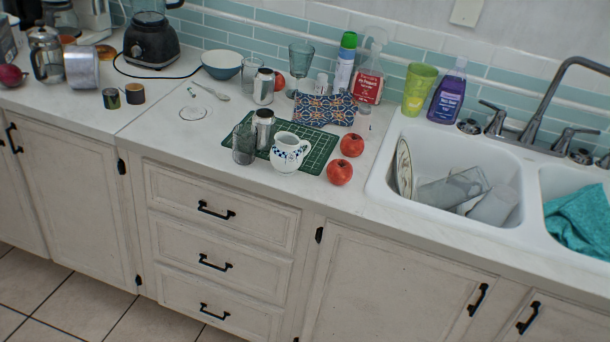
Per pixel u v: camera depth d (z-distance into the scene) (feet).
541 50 4.553
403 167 4.853
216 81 5.261
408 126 4.886
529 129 4.700
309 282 4.711
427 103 5.236
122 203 4.956
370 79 5.046
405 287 4.223
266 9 5.264
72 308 6.109
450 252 3.677
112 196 4.913
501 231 3.751
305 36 5.263
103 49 5.385
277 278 4.755
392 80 5.224
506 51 4.636
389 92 5.318
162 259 5.265
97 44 5.626
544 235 3.776
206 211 4.381
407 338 4.621
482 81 4.872
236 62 5.431
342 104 5.017
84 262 5.959
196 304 5.611
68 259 6.047
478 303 3.857
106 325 5.978
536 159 4.668
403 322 4.505
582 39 4.377
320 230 4.202
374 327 4.700
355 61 5.247
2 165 5.338
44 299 6.164
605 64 4.430
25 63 5.062
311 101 5.072
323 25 5.136
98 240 5.547
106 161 4.619
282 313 5.087
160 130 4.384
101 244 5.575
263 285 4.938
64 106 4.505
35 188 5.327
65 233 5.714
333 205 3.846
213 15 5.537
